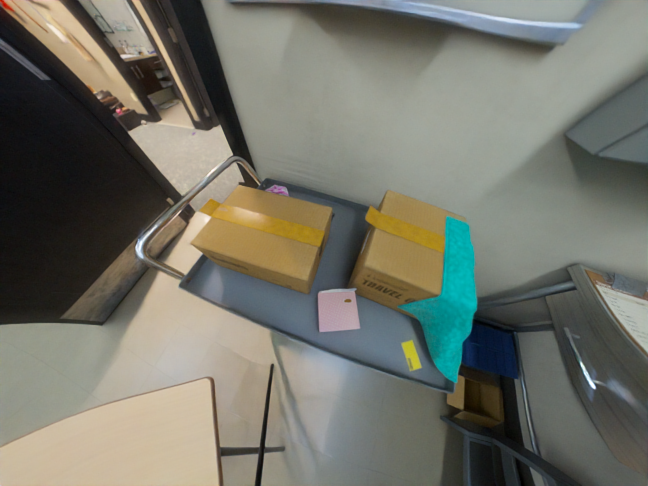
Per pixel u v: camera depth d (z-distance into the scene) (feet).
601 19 0.571
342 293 1.287
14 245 1.925
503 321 3.451
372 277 1.030
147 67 7.845
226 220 1.247
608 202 1.007
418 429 2.752
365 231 1.840
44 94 1.825
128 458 0.927
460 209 1.591
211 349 3.239
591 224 1.167
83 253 2.612
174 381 2.866
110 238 2.991
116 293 3.334
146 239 1.120
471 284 0.888
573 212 1.157
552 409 2.243
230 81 1.265
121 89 7.176
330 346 1.232
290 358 3.289
